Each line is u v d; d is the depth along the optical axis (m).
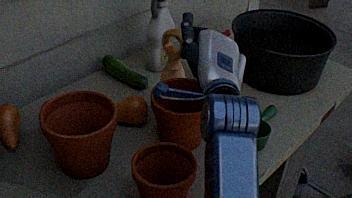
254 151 0.601
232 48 0.781
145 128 0.949
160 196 0.687
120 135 0.925
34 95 1.045
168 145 0.756
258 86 1.090
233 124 0.613
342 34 3.287
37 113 0.979
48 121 0.790
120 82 1.104
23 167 0.827
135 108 0.918
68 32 1.042
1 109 0.880
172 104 0.925
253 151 0.601
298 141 0.935
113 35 1.175
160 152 0.763
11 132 0.862
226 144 0.597
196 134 0.857
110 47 1.185
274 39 1.217
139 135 0.928
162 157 0.765
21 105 1.025
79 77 1.139
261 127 0.922
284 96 1.077
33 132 0.920
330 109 1.048
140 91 1.073
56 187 0.787
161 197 0.689
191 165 0.732
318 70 1.054
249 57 1.059
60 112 0.823
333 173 1.952
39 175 0.811
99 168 0.806
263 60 1.030
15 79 0.982
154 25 1.081
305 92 1.089
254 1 1.679
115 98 1.043
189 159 0.738
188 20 0.825
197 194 0.789
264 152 0.894
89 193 0.779
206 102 0.643
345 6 3.831
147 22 1.261
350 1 3.960
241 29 1.189
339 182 1.901
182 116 0.802
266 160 0.873
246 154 0.596
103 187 0.794
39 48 0.994
